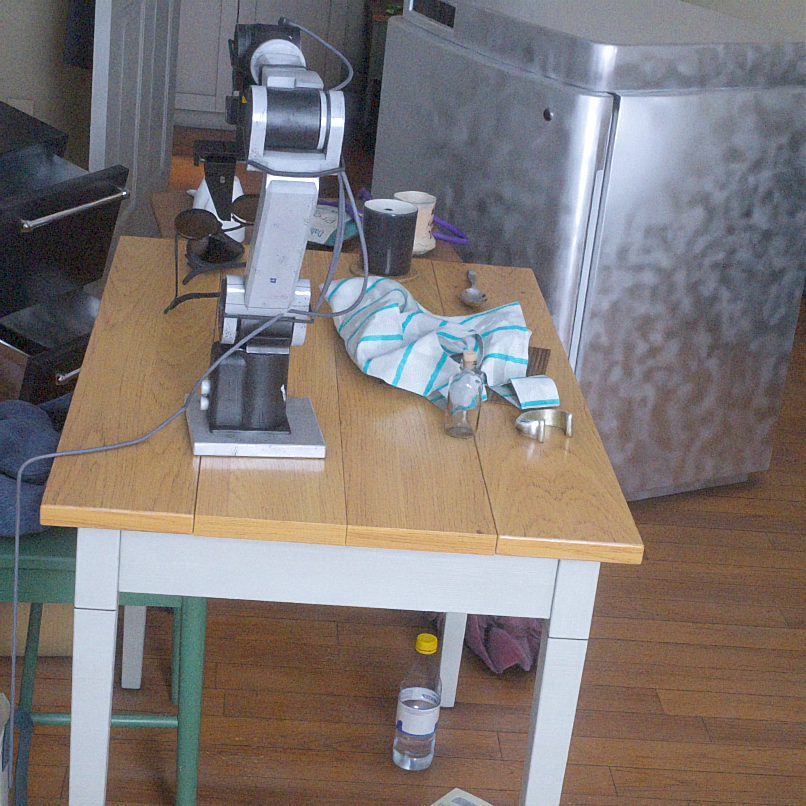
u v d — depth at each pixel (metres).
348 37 6.720
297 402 2.134
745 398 3.856
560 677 1.999
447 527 1.896
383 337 2.260
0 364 3.625
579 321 3.558
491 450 2.100
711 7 5.031
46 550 2.373
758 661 3.242
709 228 3.621
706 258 3.647
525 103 3.474
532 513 1.950
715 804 2.802
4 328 4.006
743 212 3.653
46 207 3.587
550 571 1.956
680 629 3.324
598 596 3.413
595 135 3.390
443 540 1.889
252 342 2.005
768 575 3.572
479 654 3.112
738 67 3.524
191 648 2.432
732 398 3.835
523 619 3.145
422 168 3.788
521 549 1.898
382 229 2.621
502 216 3.575
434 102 3.720
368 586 1.950
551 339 2.484
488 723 2.954
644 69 3.406
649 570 3.538
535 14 3.570
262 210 1.840
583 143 3.396
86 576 1.920
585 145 3.397
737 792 2.840
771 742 2.989
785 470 4.082
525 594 1.965
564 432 2.174
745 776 2.885
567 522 1.938
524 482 2.024
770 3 5.036
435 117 3.722
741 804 2.810
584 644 1.985
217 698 2.941
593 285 3.520
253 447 2.008
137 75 4.476
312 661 3.082
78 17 4.575
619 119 3.401
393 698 2.997
